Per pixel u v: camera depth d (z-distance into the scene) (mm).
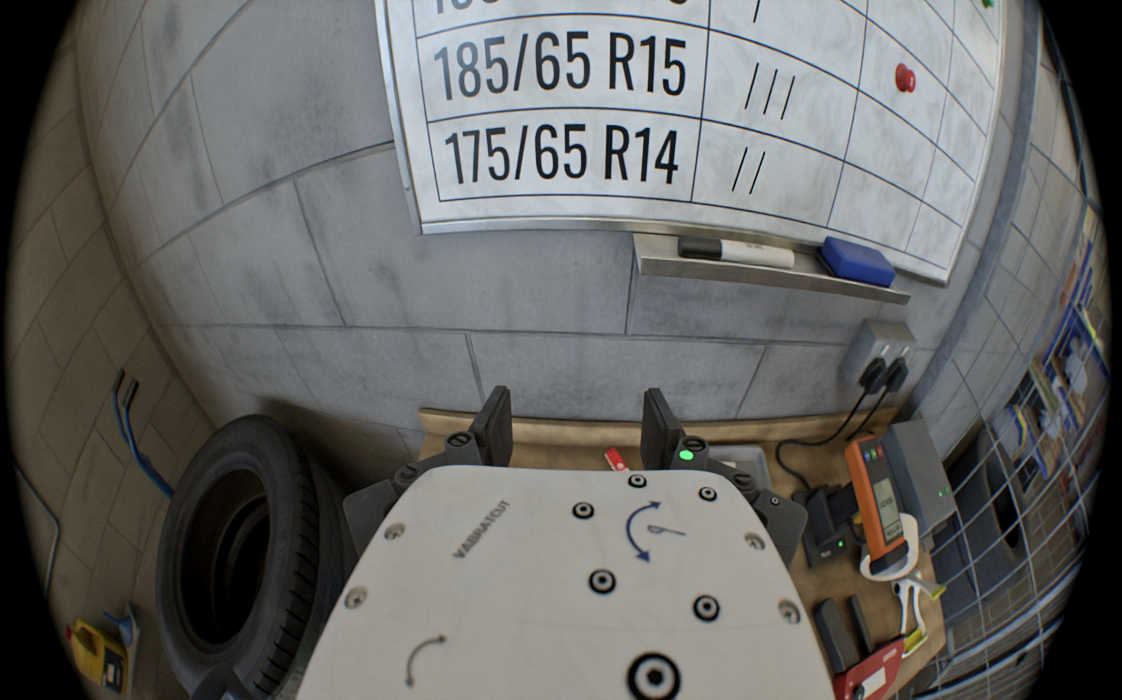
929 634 177
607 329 421
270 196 322
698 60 220
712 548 55
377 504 90
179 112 205
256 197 321
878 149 213
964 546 360
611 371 464
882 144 208
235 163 284
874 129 203
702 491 73
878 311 347
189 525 363
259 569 617
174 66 155
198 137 243
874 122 198
